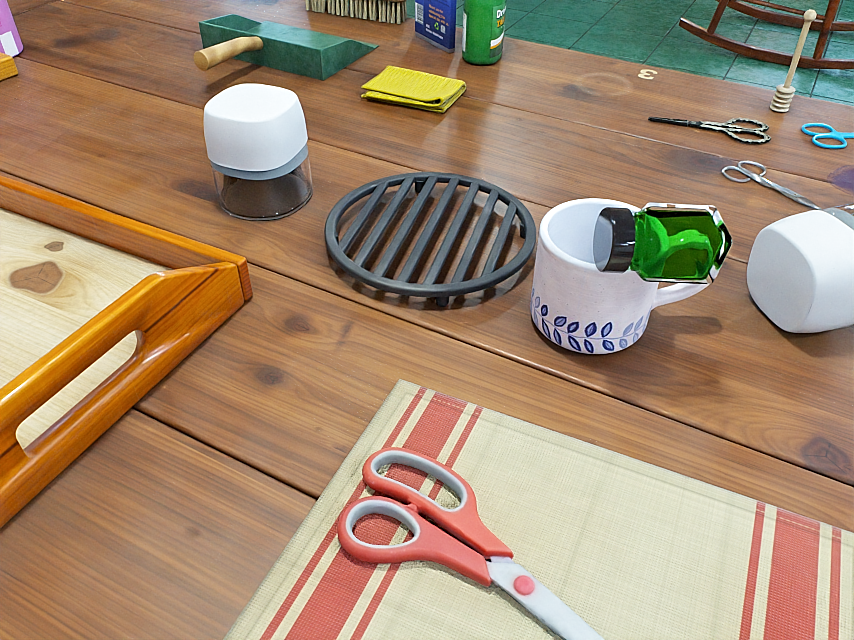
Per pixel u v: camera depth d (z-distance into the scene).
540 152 0.751
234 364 0.511
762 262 0.542
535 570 0.394
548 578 0.390
